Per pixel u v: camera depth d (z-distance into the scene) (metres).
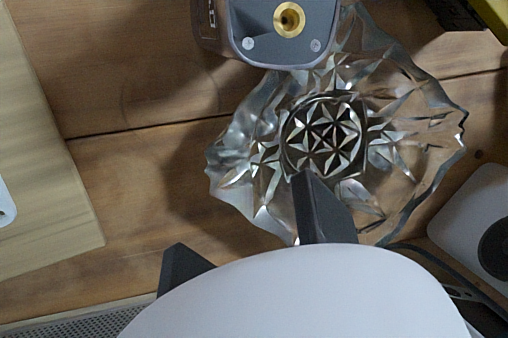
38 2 0.272
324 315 0.060
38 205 0.294
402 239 0.383
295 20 0.168
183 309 0.070
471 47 0.350
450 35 0.343
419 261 0.393
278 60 0.165
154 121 0.307
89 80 0.290
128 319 0.300
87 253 0.320
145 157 0.312
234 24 0.158
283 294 0.064
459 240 0.344
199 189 0.327
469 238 0.339
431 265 0.397
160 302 0.076
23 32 0.275
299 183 0.094
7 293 0.314
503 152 0.384
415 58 0.341
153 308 0.076
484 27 0.301
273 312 0.062
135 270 0.332
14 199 0.290
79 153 0.301
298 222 0.087
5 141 0.280
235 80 0.313
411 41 0.337
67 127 0.295
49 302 0.323
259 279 0.067
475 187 0.364
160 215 0.325
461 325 0.067
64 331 0.294
